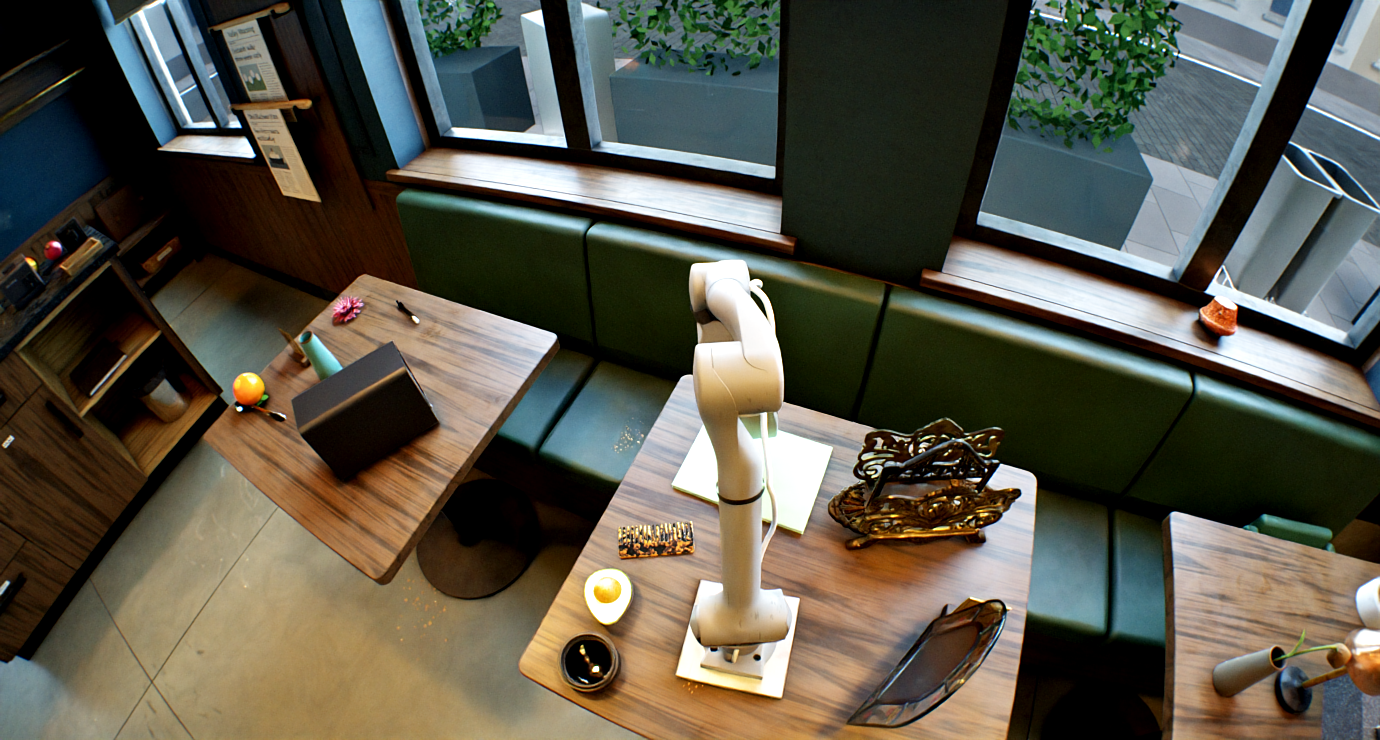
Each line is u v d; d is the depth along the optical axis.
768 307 0.565
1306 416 0.763
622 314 1.378
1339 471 0.738
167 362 1.789
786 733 0.635
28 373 1.138
